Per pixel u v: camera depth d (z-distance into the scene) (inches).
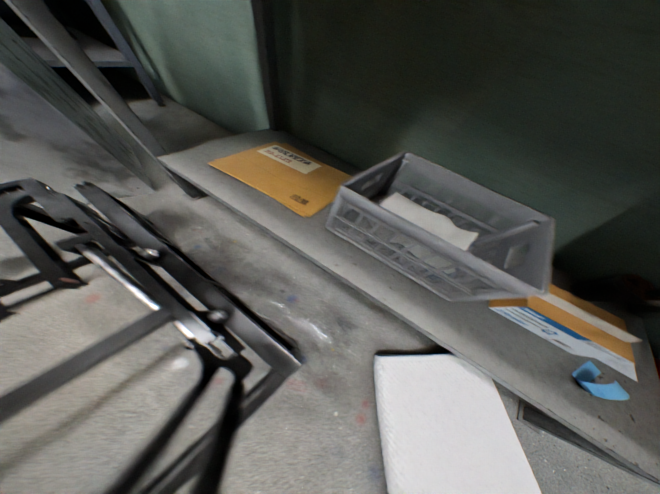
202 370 8.64
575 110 12.41
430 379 16.06
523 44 11.58
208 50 25.37
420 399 15.02
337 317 19.93
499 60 12.56
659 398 13.57
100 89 13.25
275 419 14.54
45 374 8.26
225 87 29.03
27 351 14.25
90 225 12.60
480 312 15.09
